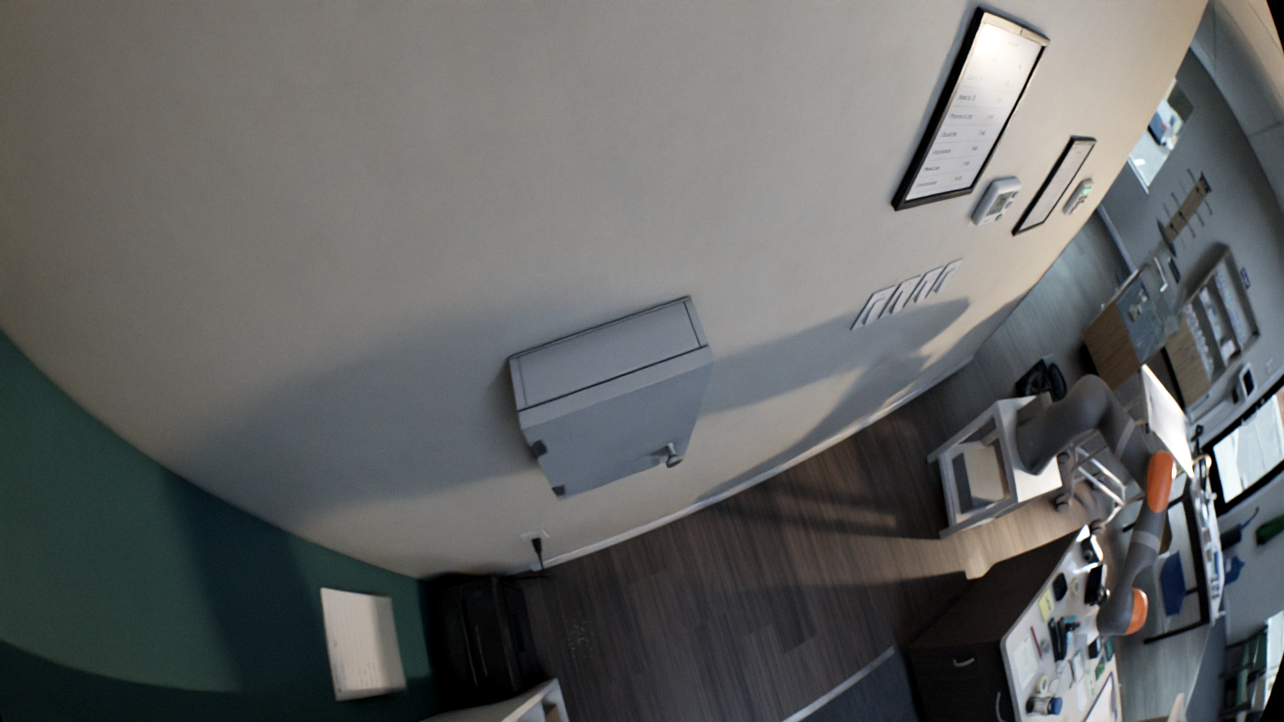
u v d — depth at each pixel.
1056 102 0.450
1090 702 0.679
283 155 0.225
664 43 0.284
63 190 0.098
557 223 0.388
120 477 0.275
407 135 0.266
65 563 0.133
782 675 1.524
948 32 0.320
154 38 0.108
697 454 1.149
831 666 1.523
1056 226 0.974
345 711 0.661
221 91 0.166
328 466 0.558
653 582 1.704
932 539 1.721
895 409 2.010
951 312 1.121
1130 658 1.130
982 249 0.827
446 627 1.202
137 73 0.111
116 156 0.129
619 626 1.628
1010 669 0.834
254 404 0.390
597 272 0.459
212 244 0.234
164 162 0.165
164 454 0.363
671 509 1.645
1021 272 1.184
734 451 1.280
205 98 0.161
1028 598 0.967
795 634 1.594
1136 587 1.338
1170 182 1.756
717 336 0.666
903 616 1.583
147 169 0.156
